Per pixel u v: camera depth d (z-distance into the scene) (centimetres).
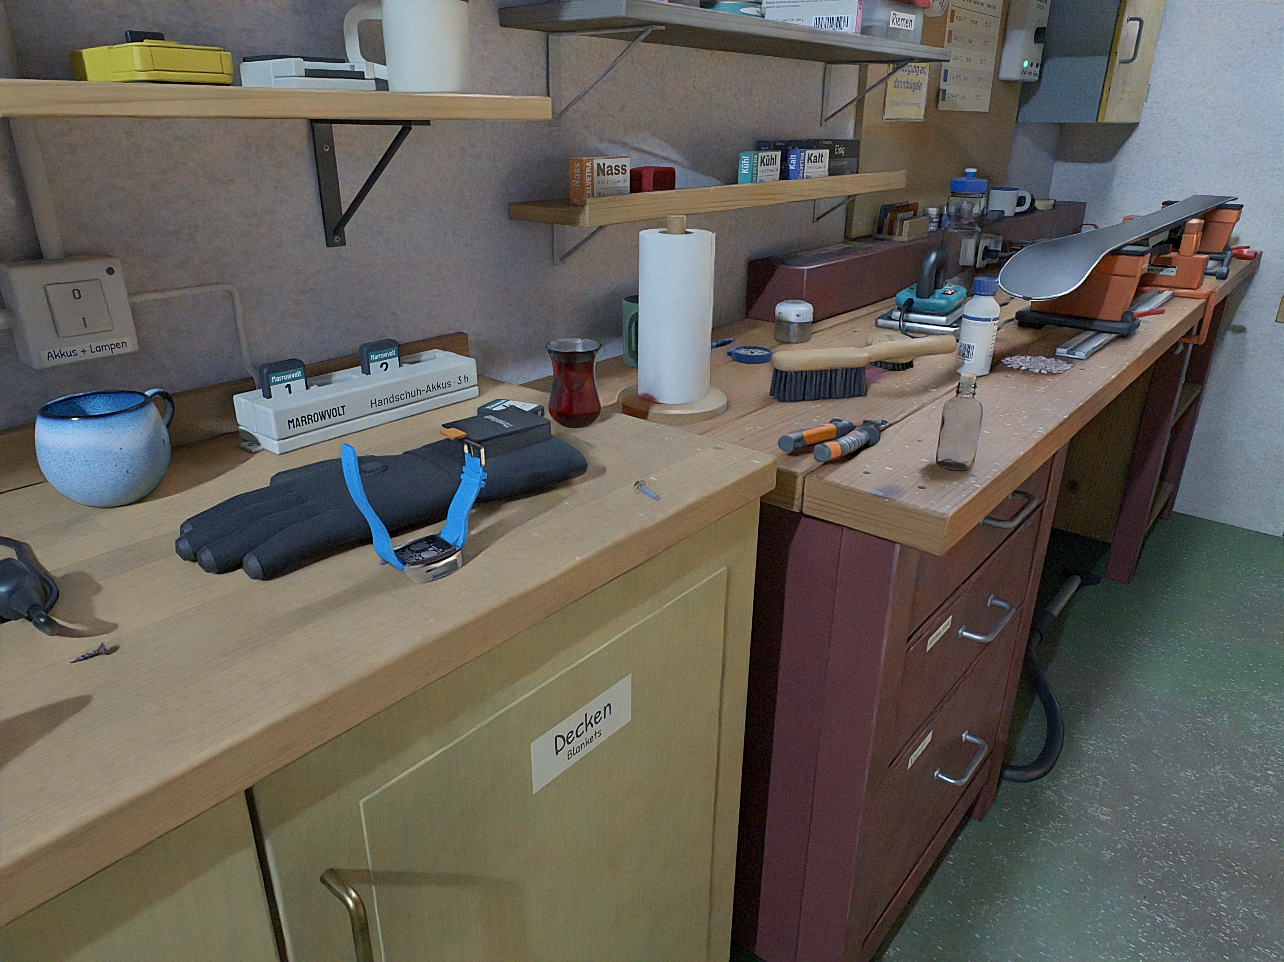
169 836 44.9
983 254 200.8
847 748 98.3
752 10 112.7
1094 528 245.6
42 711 46.8
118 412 67.9
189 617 55.7
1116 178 271.7
